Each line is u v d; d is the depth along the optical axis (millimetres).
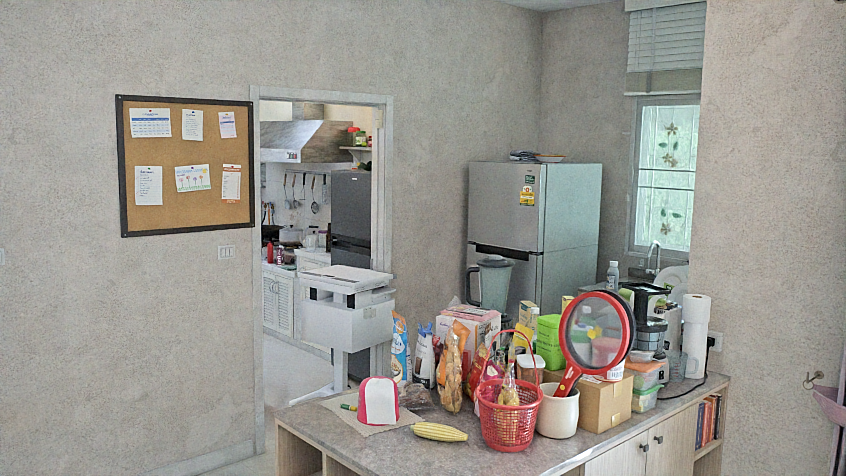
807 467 2478
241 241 3568
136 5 3071
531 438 2013
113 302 3156
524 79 4958
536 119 5104
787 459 2530
